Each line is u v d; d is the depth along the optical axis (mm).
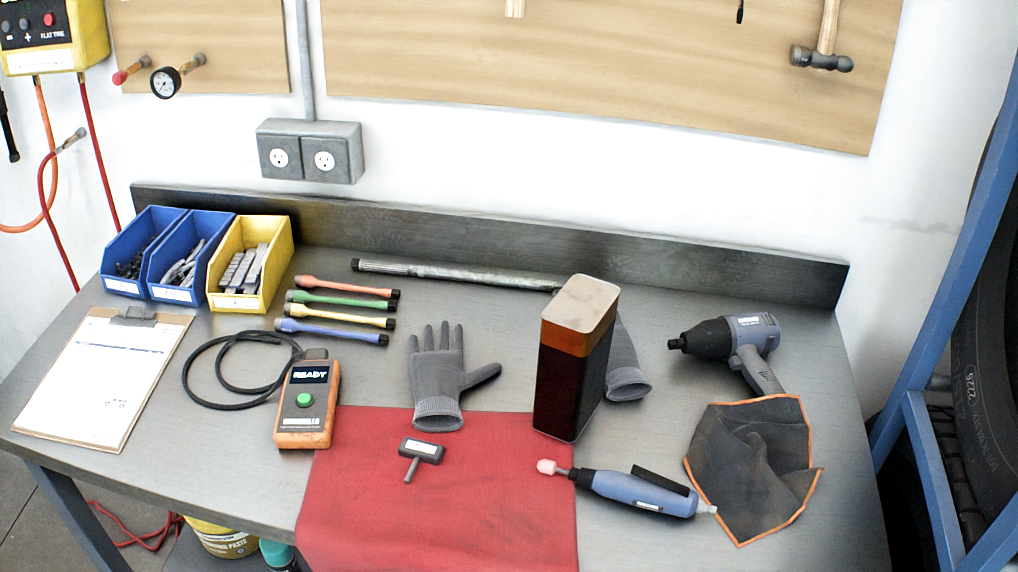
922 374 996
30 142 1332
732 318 1081
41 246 1524
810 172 1102
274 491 875
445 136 1184
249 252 1290
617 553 821
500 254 1268
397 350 1103
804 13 936
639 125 1113
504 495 889
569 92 1087
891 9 897
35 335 1753
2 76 1233
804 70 990
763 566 799
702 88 1043
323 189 1288
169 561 1492
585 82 1073
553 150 1167
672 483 850
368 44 1089
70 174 1368
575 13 1008
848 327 1271
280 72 1141
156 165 1316
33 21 1038
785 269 1183
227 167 1292
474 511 868
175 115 1237
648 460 941
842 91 996
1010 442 770
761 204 1156
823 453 945
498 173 1210
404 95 1136
